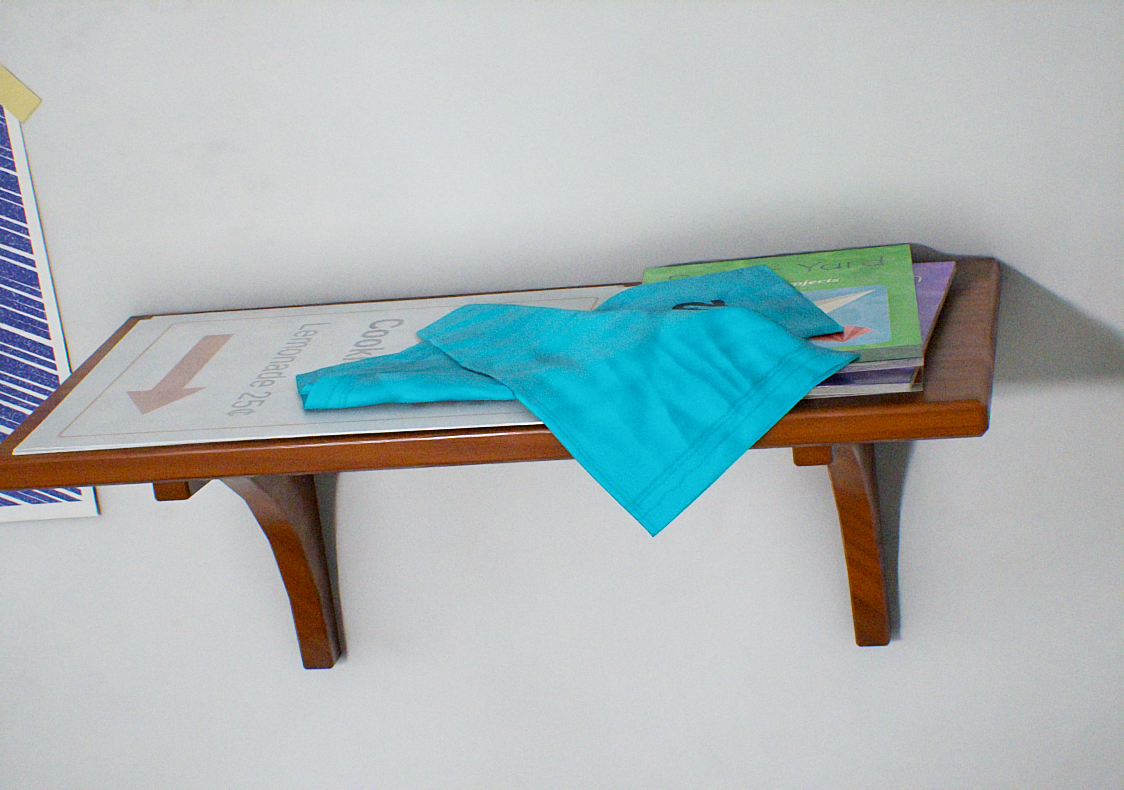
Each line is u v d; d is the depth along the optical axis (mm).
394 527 1740
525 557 1732
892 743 1731
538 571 1734
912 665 1712
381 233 1679
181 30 1659
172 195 1693
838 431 1406
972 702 1714
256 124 1670
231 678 1794
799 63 1603
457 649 1760
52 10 1668
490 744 1778
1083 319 1624
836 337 1463
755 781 1755
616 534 1717
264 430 1473
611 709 1756
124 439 1487
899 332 1458
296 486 1701
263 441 1464
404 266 1683
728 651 1730
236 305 1710
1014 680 1704
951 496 1673
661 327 1457
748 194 1633
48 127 1693
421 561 1745
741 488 1693
